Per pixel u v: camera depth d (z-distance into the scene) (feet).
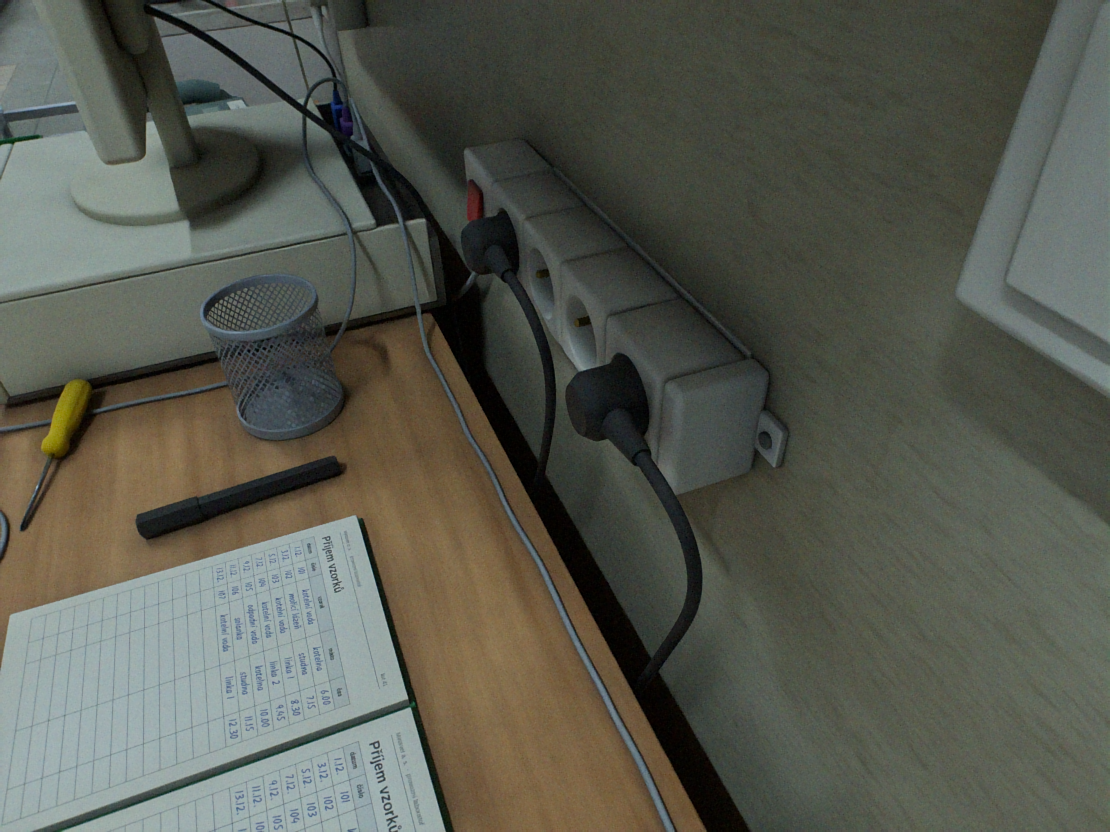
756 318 1.039
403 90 2.842
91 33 1.632
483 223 1.498
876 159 0.762
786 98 0.864
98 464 1.888
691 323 1.134
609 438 1.095
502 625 1.486
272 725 1.316
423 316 2.340
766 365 1.047
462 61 2.024
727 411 1.046
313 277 2.139
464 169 2.306
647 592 1.763
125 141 1.775
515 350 2.310
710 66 0.984
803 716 1.215
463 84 2.073
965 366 0.727
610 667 1.408
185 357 2.151
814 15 0.789
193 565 1.594
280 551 1.613
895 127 0.729
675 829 1.190
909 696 0.944
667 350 1.085
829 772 1.184
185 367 2.186
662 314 1.156
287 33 2.588
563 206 1.454
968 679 0.837
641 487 1.620
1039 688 0.747
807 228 0.890
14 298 1.896
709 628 1.478
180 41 3.869
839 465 0.953
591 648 1.440
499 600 1.531
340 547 1.615
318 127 2.677
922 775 0.962
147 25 1.925
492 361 2.648
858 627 1.007
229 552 1.617
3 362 1.980
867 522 0.930
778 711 1.294
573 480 2.093
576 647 1.431
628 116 1.231
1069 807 0.751
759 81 0.900
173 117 2.213
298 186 2.298
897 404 0.827
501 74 1.758
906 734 0.971
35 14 16.931
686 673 1.664
